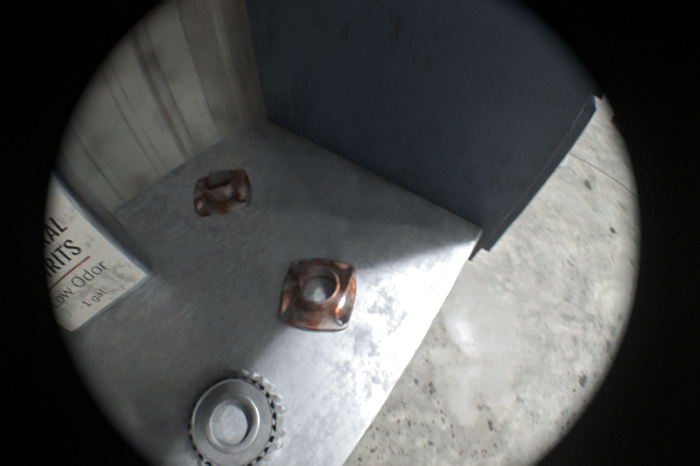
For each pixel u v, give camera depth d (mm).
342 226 437
